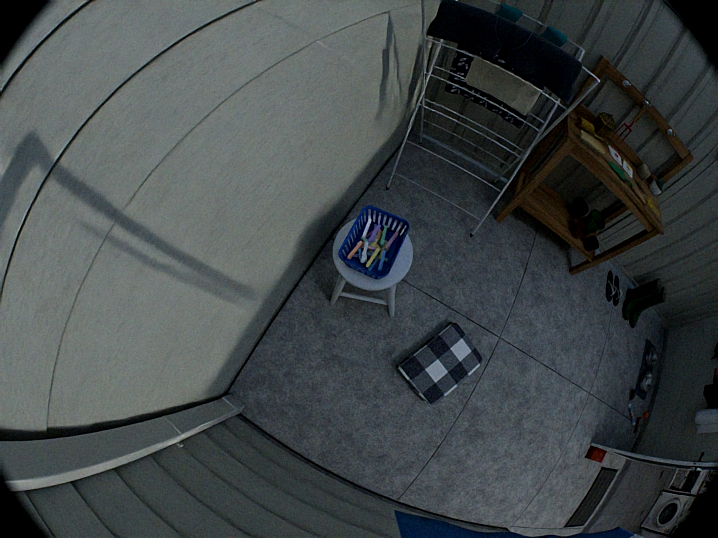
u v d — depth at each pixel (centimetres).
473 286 134.7
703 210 42.4
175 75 24.8
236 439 88.1
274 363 122.2
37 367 16.7
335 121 76.0
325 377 120.6
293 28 36.2
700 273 61.5
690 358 71.7
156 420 56.8
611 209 108.4
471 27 46.6
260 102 45.3
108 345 36.1
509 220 147.5
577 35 46.0
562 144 77.8
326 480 94.8
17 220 10.5
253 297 96.4
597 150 66.6
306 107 60.2
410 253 92.0
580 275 137.0
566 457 99.8
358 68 66.8
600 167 70.6
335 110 72.1
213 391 100.9
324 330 127.6
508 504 93.2
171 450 54.5
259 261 86.2
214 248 59.8
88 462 21.2
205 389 91.4
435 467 105.4
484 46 49.9
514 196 124.6
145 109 24.2
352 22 47.0
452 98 125.2
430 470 105.0
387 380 120.4
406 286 134.5
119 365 41.2
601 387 112.8
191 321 64.7
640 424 96.6
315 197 98.0
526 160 130.9
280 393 117.6
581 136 67.2
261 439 101.5
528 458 103.1
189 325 64.5
